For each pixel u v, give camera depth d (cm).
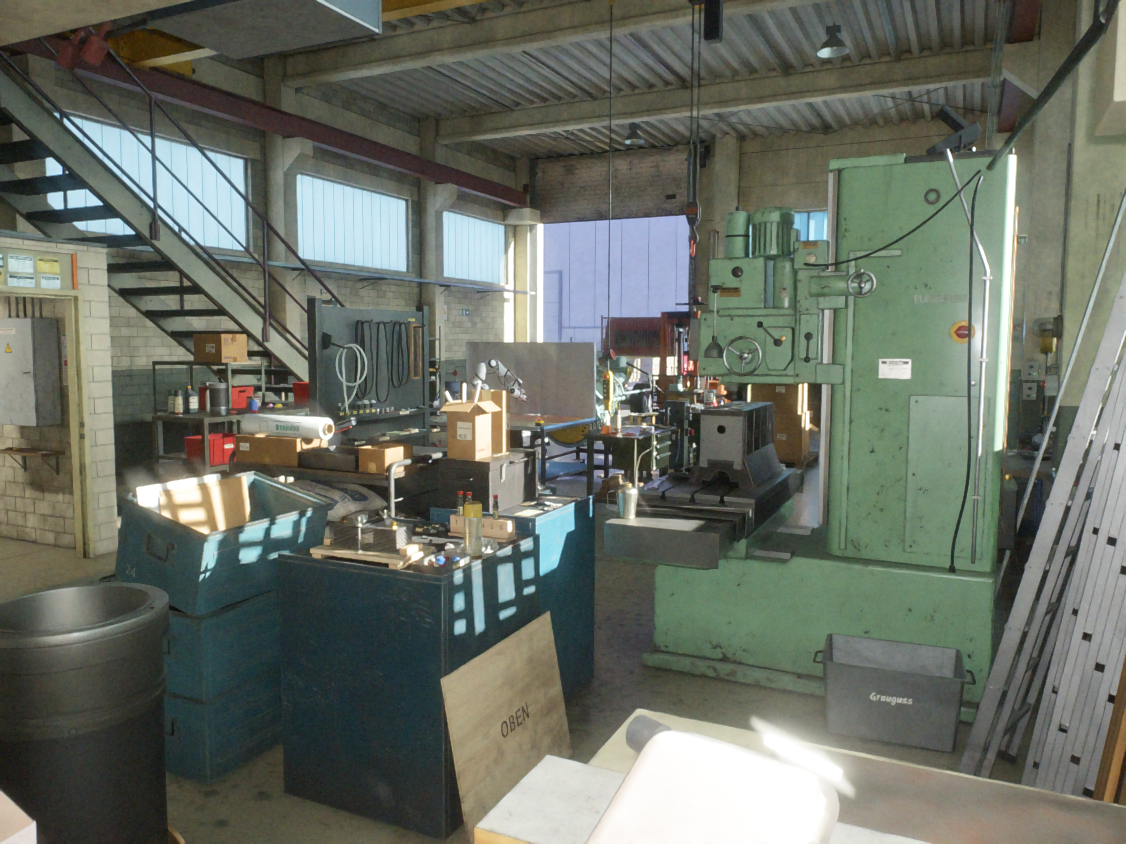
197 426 1199.8
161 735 218.6
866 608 404.8
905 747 361.2
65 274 643.6
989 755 314.7
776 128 1664.4
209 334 798.9
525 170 1978.8
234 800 317.6
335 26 322.7
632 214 1882.6
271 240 1299.7
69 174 668.4
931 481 396.1
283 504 389.9
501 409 410.6
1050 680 286.5
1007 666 308.0
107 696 200.1
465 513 310.4
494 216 1913.1
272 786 327.7
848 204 402.9
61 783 196.3
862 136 1686.7
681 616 445.4
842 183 405.6
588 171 1919.5
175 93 1083.7
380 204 1563.8
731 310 440.3
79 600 228.7
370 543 310.2
